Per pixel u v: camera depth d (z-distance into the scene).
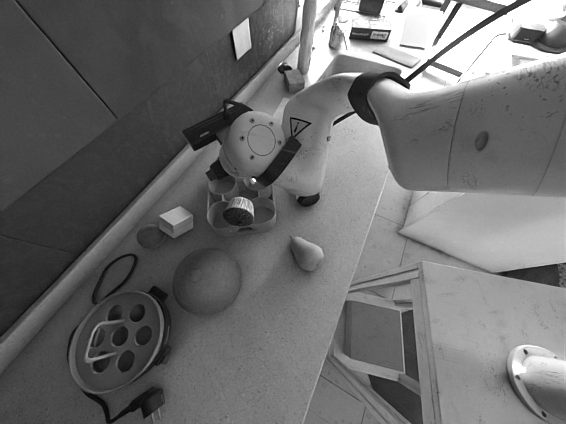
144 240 0.458
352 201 0.549
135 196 0.511
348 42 0.932
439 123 0.129
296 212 0.537
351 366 0.992
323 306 0.433
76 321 0.429
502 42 1.196
